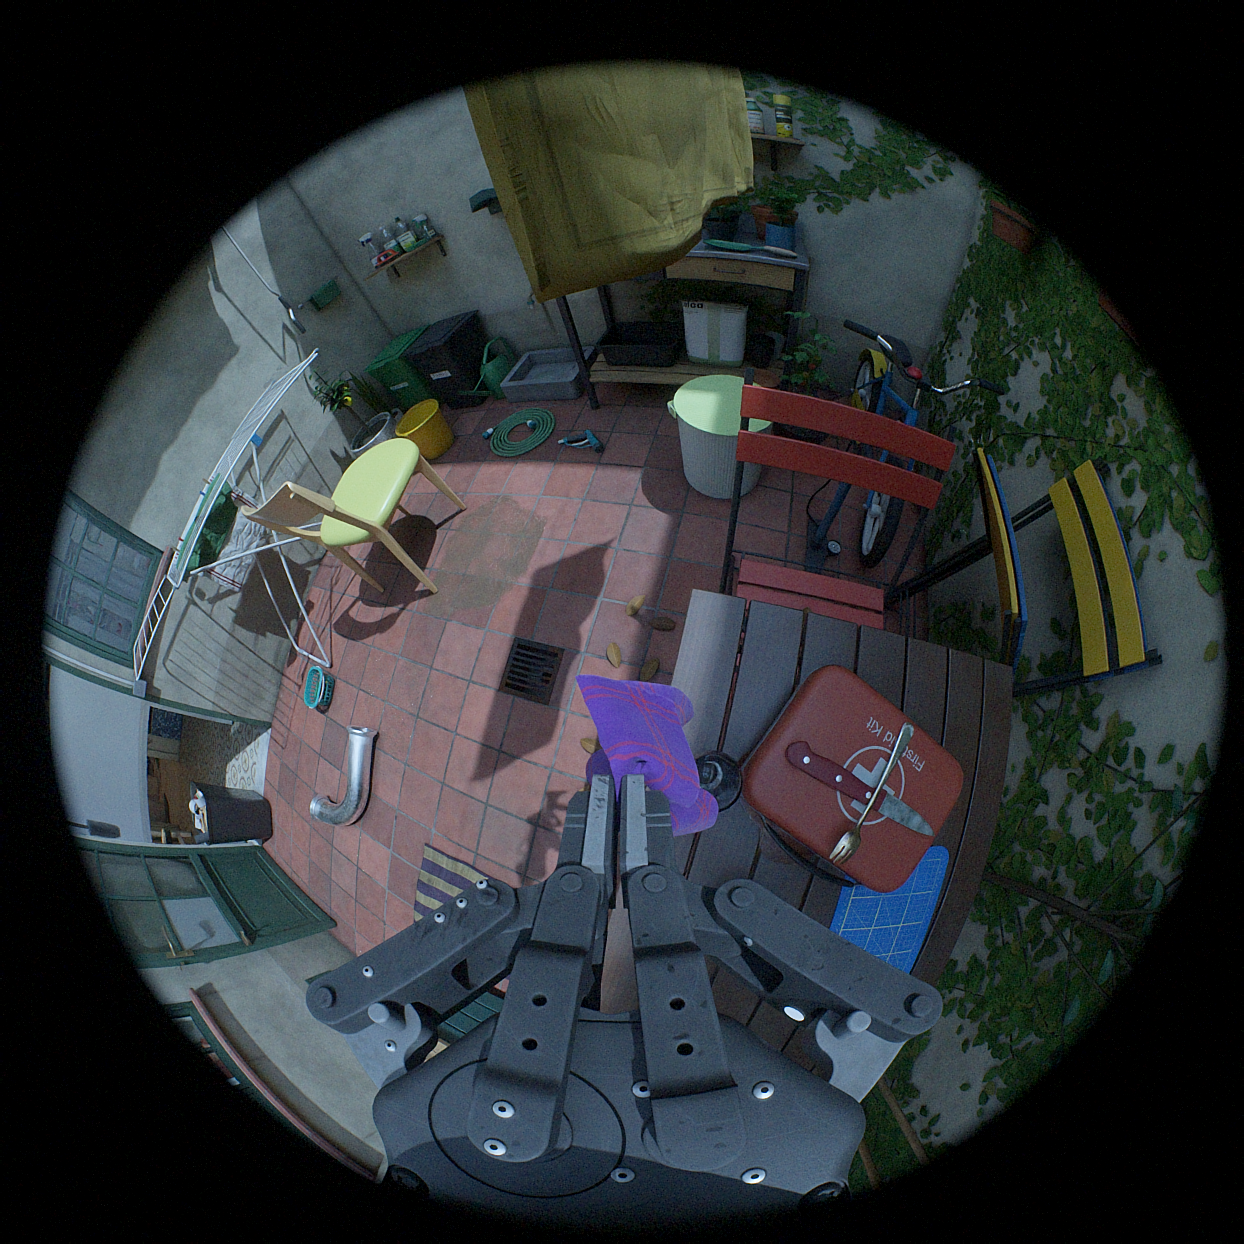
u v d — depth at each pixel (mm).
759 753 370
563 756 1186
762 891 67
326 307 889
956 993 344
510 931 63
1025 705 532
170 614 718
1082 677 319
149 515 470
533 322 1428
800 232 661
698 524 1326
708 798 185
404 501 1618
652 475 1411
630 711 134
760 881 393
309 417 1213
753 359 1245
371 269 883
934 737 398
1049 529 466
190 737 1656
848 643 450
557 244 86
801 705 367
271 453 1079
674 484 1386
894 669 431
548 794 1161
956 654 418
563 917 63
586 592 1318
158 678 664
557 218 73
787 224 557
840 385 1380
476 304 1288
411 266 947
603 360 1413
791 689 448
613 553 1343
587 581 1329
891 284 719
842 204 453
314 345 985
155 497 475
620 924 401
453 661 1331
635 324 1307
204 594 915
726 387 1048
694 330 1145
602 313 1340
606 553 1347
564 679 1250
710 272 754
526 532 1426
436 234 777
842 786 327
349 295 968
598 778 109
